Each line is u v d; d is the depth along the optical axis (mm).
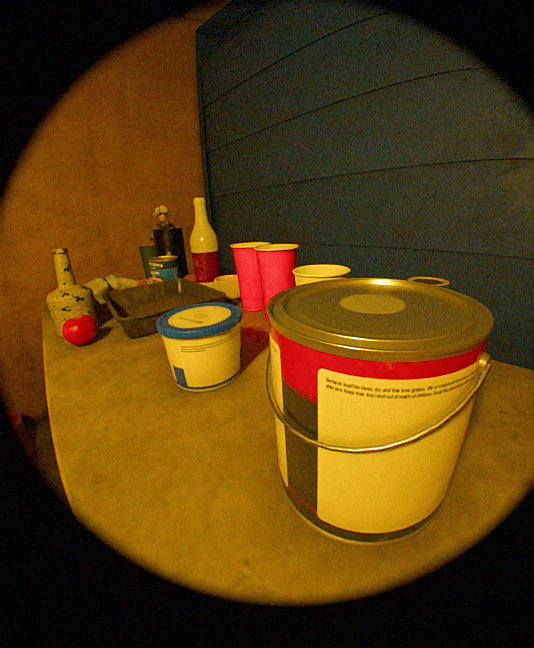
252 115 1458
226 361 351
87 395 338
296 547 166
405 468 138
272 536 174
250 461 242
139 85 1475
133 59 1396
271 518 188
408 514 153
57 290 512
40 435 1281
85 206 1429
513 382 327
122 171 1534
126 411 309
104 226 1526
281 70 1241
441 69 782
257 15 1442
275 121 1353
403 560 149
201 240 734
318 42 1062
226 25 1592
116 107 1419
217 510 194
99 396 337
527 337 829
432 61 791
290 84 1227
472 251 894
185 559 155
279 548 166
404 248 1077
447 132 843
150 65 1483
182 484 216
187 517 187
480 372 135
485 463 217
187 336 314
